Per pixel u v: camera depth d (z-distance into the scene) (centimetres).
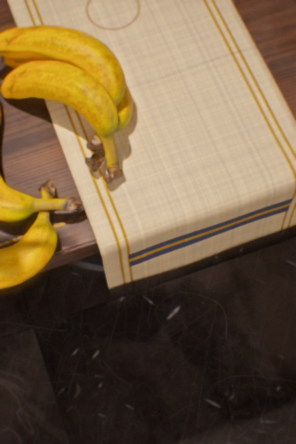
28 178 81.5
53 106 84.8
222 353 150.0
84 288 156.1
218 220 81.7
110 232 78.2
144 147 82.5
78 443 143.7
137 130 83.4
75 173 81.4
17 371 149.6
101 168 81.5
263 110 83.9
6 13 90.5
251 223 86.9
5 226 79.3
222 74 86.0
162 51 87.5
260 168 80.7
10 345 151.7
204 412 145.5
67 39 78.5
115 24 89.2
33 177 81.5
